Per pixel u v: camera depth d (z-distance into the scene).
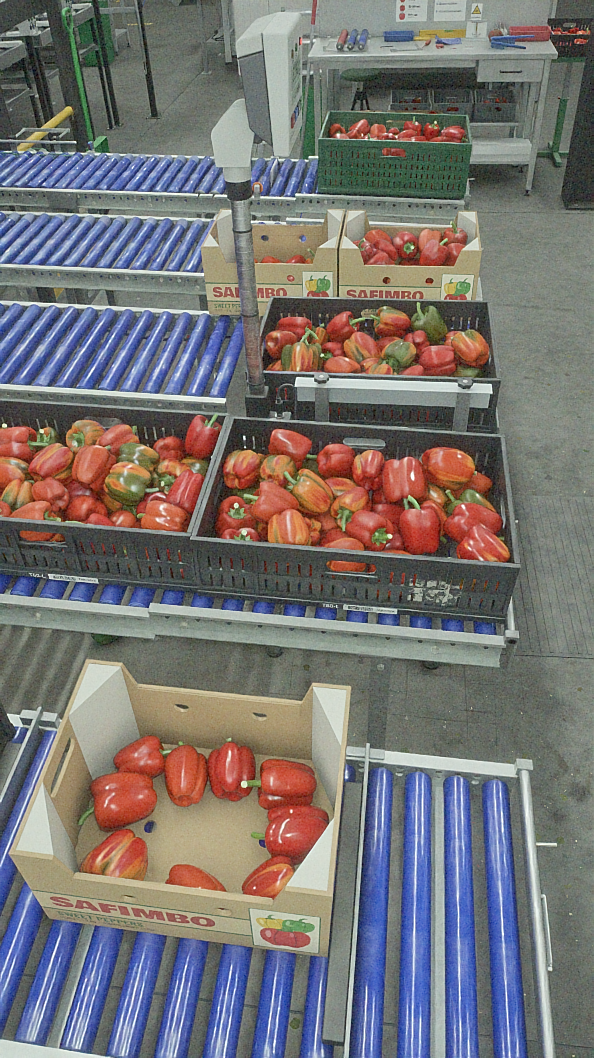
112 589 1.542
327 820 1.134
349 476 1.677
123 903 0.999
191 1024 0.995
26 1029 0.979
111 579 1.529
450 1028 0.985
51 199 3.243
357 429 1.667
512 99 5.820
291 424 1.680
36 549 1.505
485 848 1.167
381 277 2.217
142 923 1.043
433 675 2.425
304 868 0.920
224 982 1.021
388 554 1.377
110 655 2.537
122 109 7.536
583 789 2.121
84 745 1.143
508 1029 0.977
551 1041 0.944
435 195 3.077
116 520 1.562
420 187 3.146
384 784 1.230
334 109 6.171
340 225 2.299
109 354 2.234
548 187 5.495
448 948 1.057
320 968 1.032
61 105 7.764
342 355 2.049
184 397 2.061
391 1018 1.733
